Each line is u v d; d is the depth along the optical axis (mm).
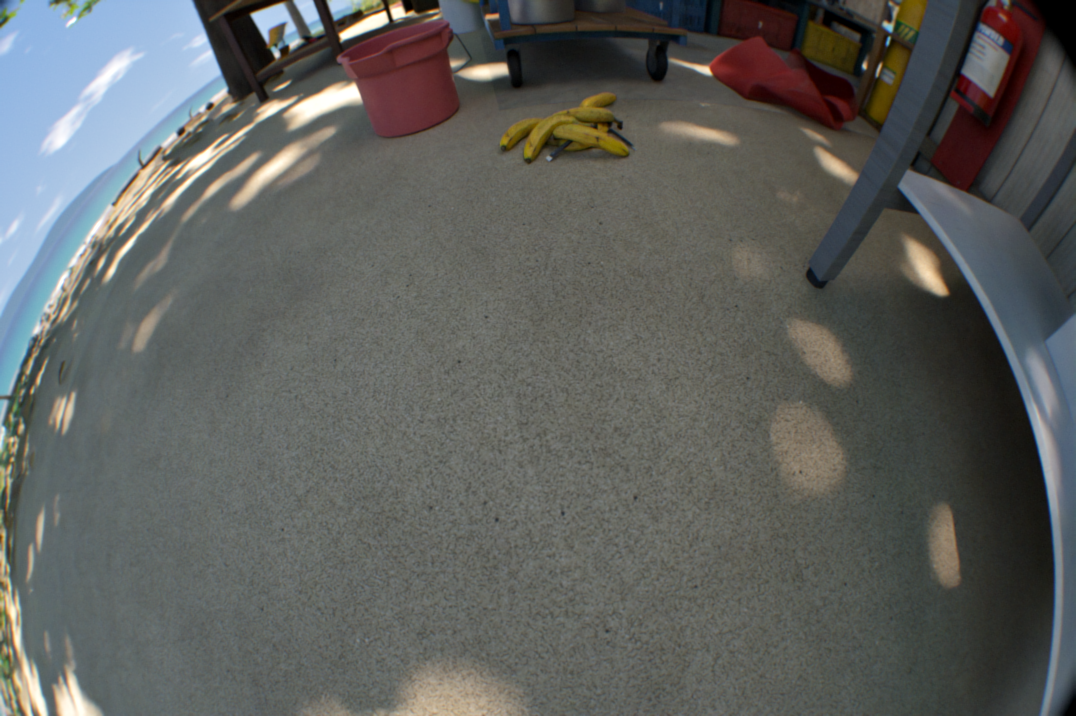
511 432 402
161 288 705
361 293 529
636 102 746
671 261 484
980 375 307
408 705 275
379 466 402
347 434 425
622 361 423
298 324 522
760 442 356
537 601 319
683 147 626
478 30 1441
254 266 626
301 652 305
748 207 526
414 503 378
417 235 571
